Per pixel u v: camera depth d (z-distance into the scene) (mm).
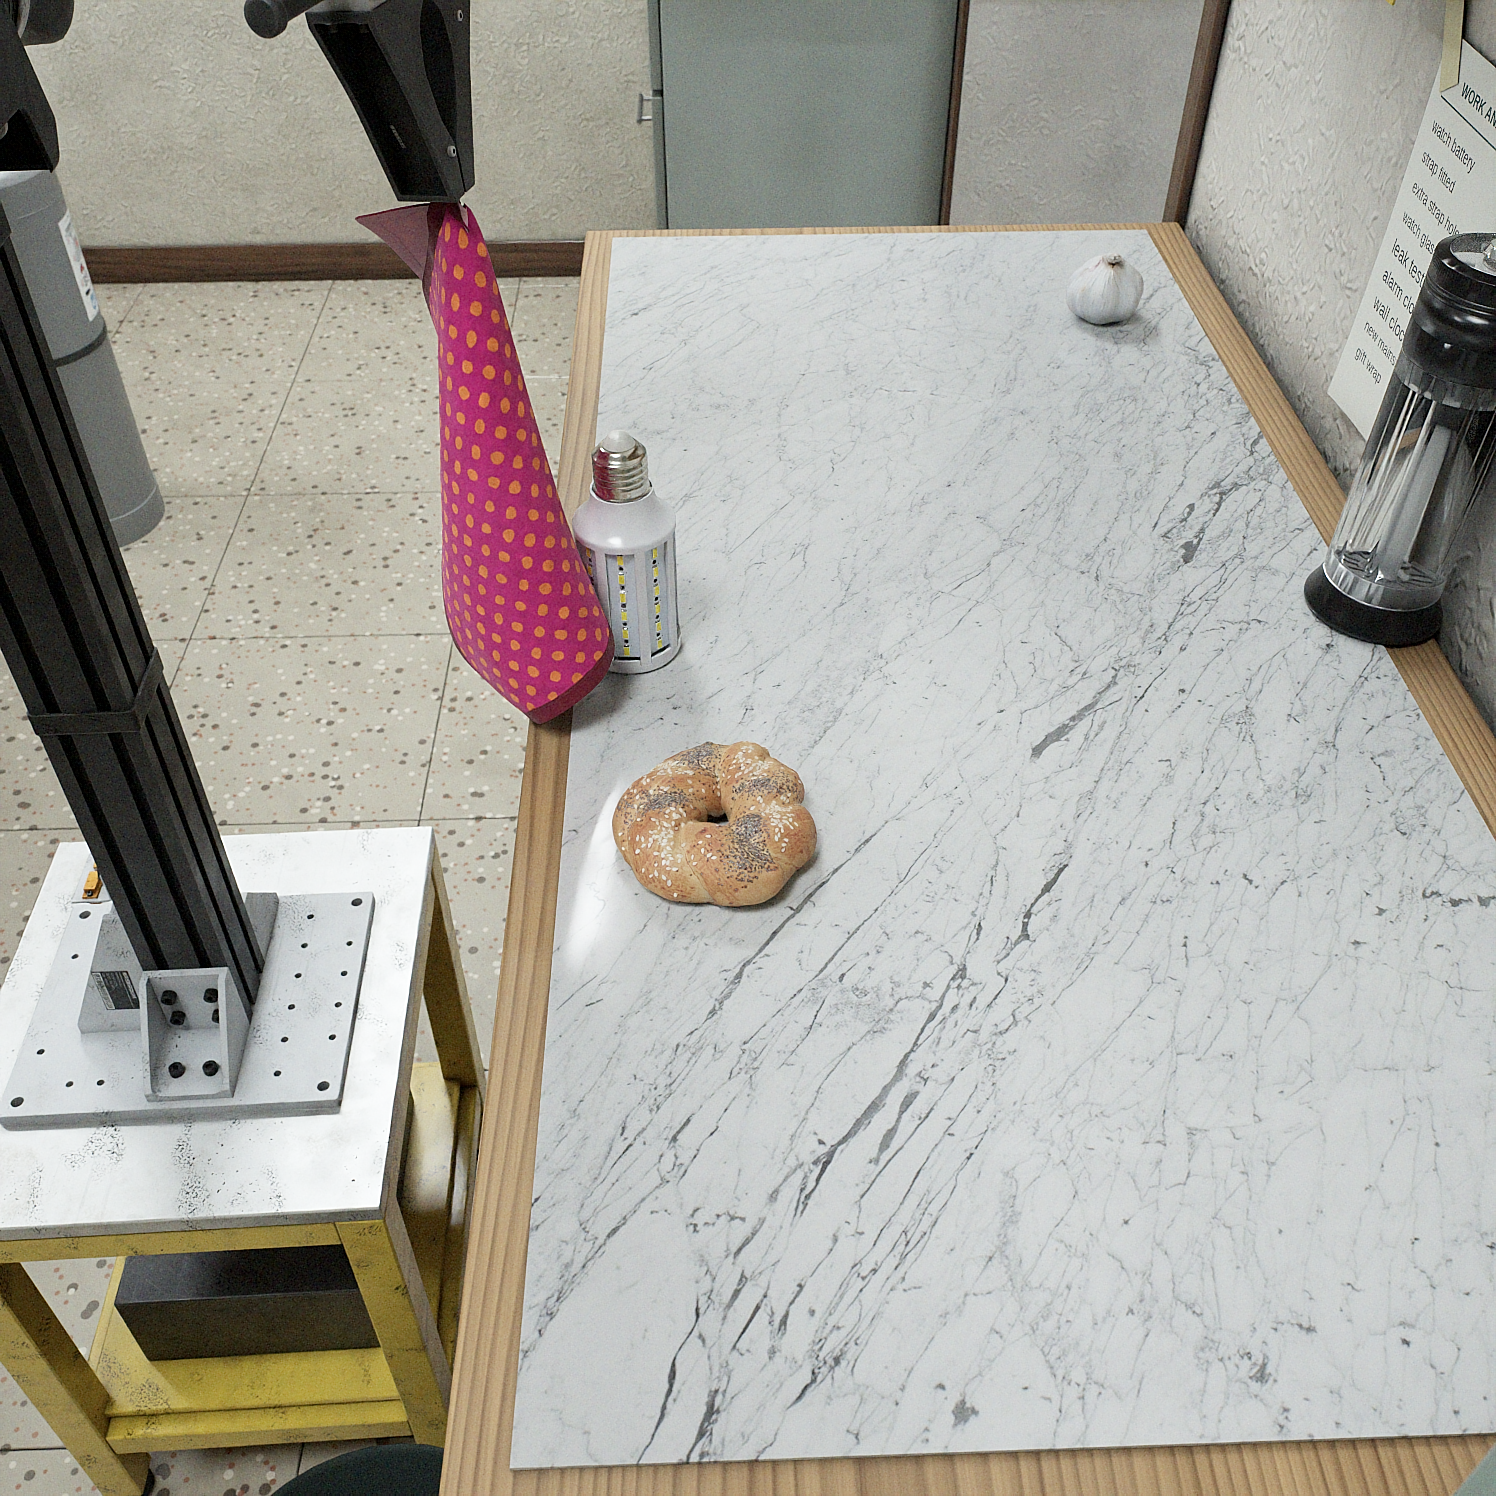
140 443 2380
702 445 900
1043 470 878
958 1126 541
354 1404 1225
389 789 1971
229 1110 1042
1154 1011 580
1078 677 734
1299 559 810
